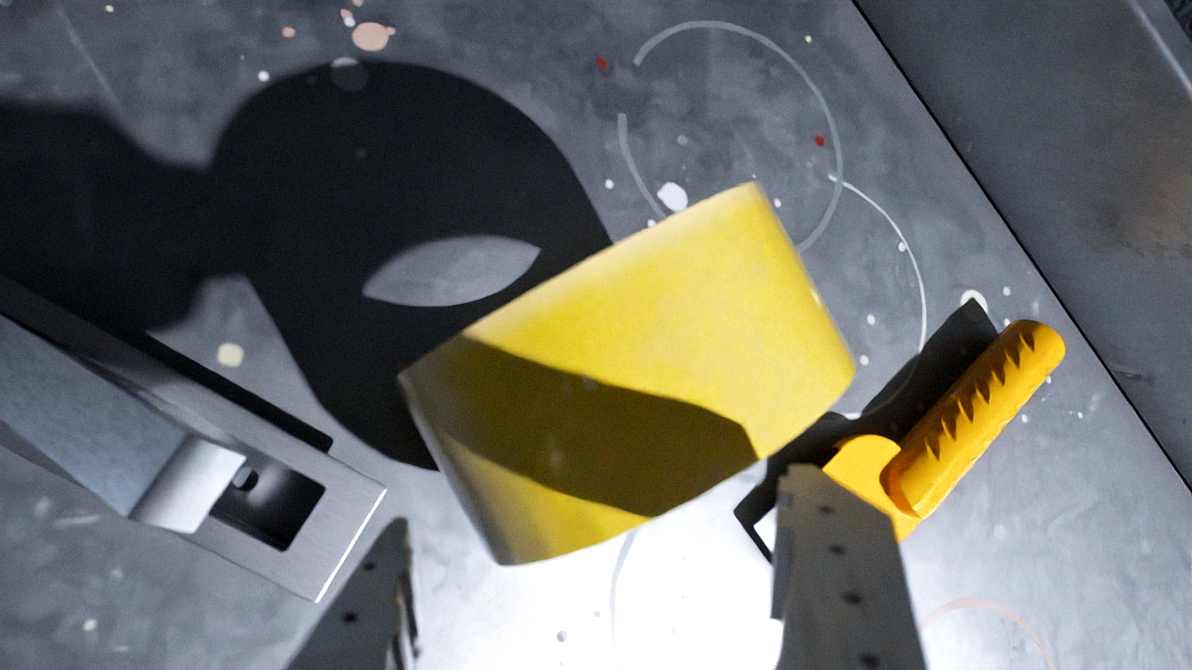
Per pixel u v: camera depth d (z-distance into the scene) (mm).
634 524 123
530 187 232
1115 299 291
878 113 295
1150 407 308
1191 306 270
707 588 227
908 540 258
